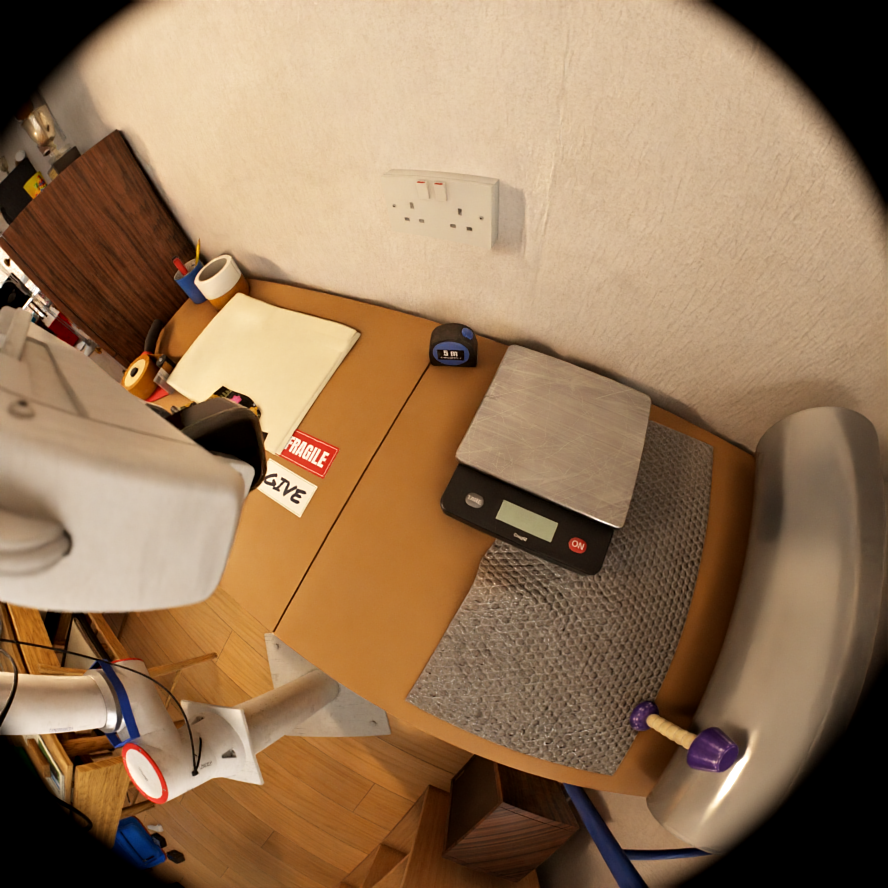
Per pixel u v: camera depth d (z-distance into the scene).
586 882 0.218
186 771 0.260
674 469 0.387
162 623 1.048
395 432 0.468
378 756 0.788
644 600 0.325
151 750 0.244
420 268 0.493
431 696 0.315
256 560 0.411
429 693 0.317
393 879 0.328
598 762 0.241
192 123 0.332
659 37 0.085
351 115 0.284
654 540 0.354
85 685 0.231
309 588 0.388
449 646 0.340
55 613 0.649
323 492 0.443
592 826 0.180
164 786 0.205
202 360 0.581
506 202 0.324
